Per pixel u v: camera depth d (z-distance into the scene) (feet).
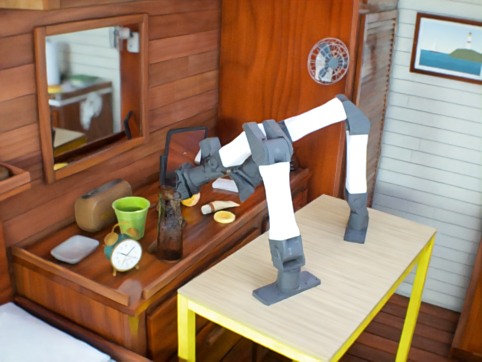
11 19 4.598
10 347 4.131
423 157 9.056
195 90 7.573
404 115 8.983
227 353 6.654
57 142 5.448
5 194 4.412
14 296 5.348
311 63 7.272
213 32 7.616
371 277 5.152
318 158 7.688
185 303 4.803
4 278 5.150
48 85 5.154
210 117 8.101
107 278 4.979
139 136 6.644
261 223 6.745
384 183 9.555
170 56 6.869
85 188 6.045
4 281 5.158
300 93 7.495
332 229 6.037
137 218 5.523
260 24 7.438
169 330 5.186
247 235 6.378
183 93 7.331
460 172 8.822
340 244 5.728
